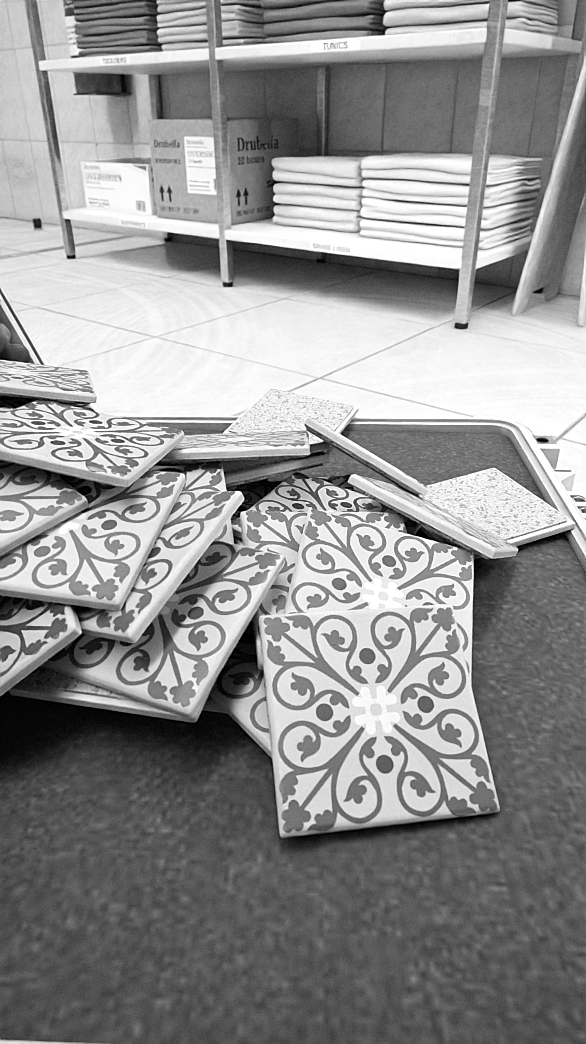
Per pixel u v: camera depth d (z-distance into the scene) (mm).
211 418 634
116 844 276
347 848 274
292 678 296
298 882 262
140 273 2000
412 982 232
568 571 436
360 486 389
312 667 299
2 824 284
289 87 1972
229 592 319
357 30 1512
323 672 299
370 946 242
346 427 627
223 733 325
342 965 237
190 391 1161
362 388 1170
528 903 255
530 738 321
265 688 297
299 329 1482
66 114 2570
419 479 545
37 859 271
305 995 229
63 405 407
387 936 245
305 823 270
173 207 1915
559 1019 222
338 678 298
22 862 270
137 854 273
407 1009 225
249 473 429
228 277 1819
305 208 1760
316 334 1448
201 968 236
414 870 266
